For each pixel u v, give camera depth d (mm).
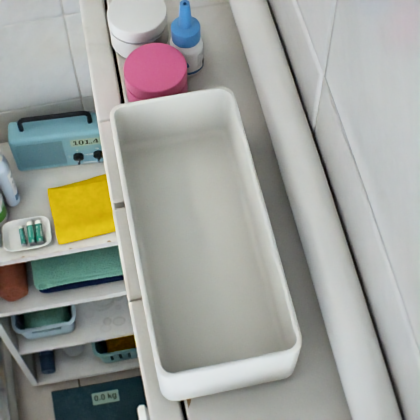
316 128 509
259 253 484
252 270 481
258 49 542
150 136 522
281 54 541
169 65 527
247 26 554
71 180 1729
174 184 512
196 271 480
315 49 476
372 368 426
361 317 442
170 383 410
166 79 521
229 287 475
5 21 1484
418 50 319
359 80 403
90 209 1683
